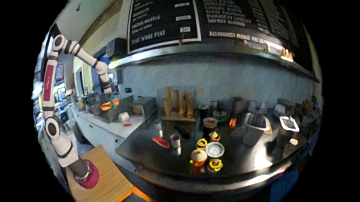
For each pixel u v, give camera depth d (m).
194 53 0.689
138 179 0.847
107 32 1.178
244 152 0.348
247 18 0.537
